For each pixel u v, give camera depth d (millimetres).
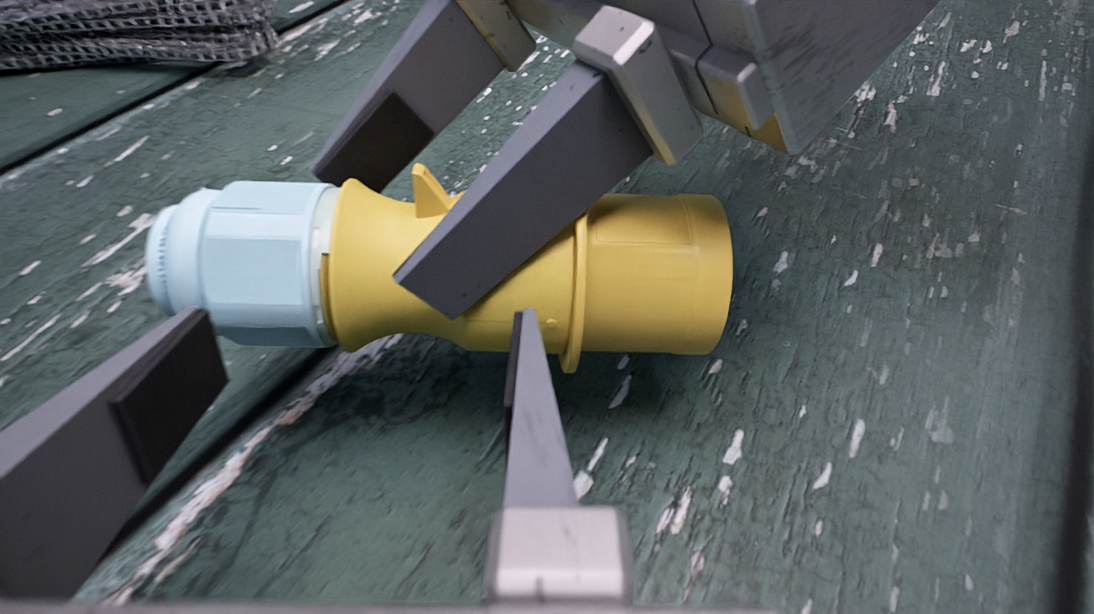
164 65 399
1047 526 182
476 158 317
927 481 192
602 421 211
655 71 129
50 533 96
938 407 210
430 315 163
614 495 193
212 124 348
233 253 152
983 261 256
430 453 205
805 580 174
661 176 302
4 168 325
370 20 435
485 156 318
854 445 202
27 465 92
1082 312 236
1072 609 167
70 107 366
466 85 189
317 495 196
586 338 165
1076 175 292
